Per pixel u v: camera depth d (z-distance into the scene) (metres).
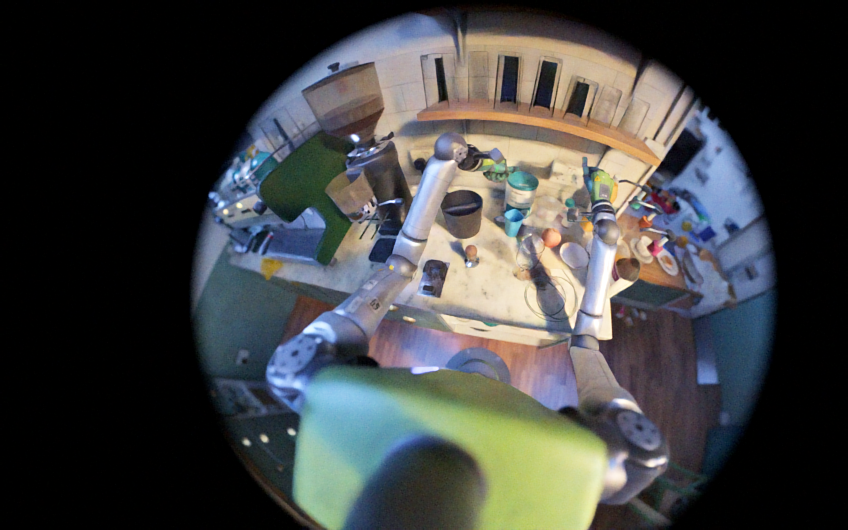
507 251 0.670
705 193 1.488
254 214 0.324
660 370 1.290
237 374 0.784
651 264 0.675
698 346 1.304
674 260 0.674
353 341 0.233
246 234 0.503
